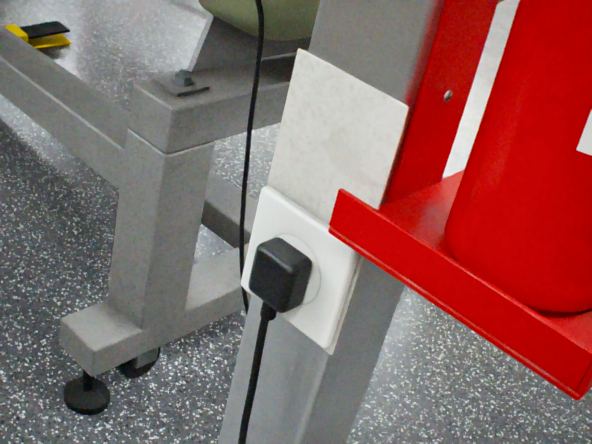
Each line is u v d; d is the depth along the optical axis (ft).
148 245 3.423
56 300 4.344
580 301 1.480
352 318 1.900
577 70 1.273
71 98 3.732
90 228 4.965
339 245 1.745
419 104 1.601
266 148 6.300
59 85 3.822
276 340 2.017
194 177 3.379
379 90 1.613
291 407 2.047
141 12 8.300
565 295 1.462
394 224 1.490
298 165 1.804
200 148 3.316
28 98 3.861
